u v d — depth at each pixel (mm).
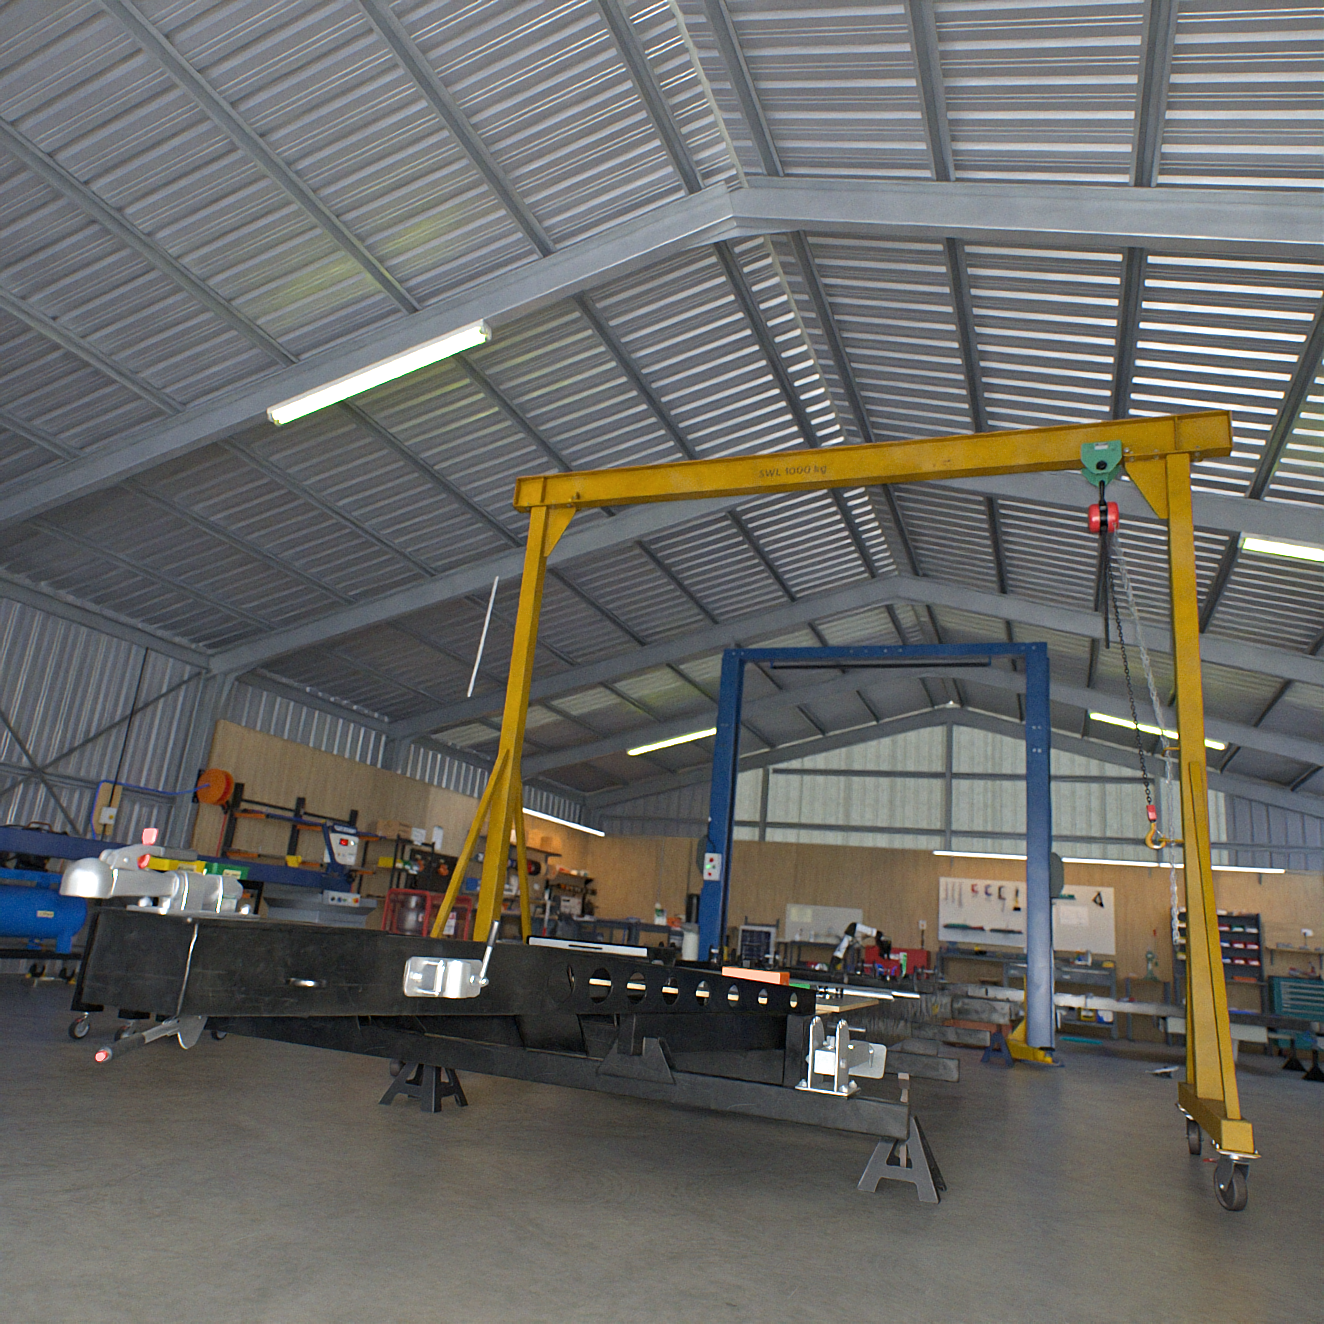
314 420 6890
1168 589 8854
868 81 4572
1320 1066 11621
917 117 4659
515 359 6632
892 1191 3299
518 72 4699
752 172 5411
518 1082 4853
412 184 5211
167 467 7100
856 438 8109
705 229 5355
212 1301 1881
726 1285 2236
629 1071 2489
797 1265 2426
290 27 4357
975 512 8670
